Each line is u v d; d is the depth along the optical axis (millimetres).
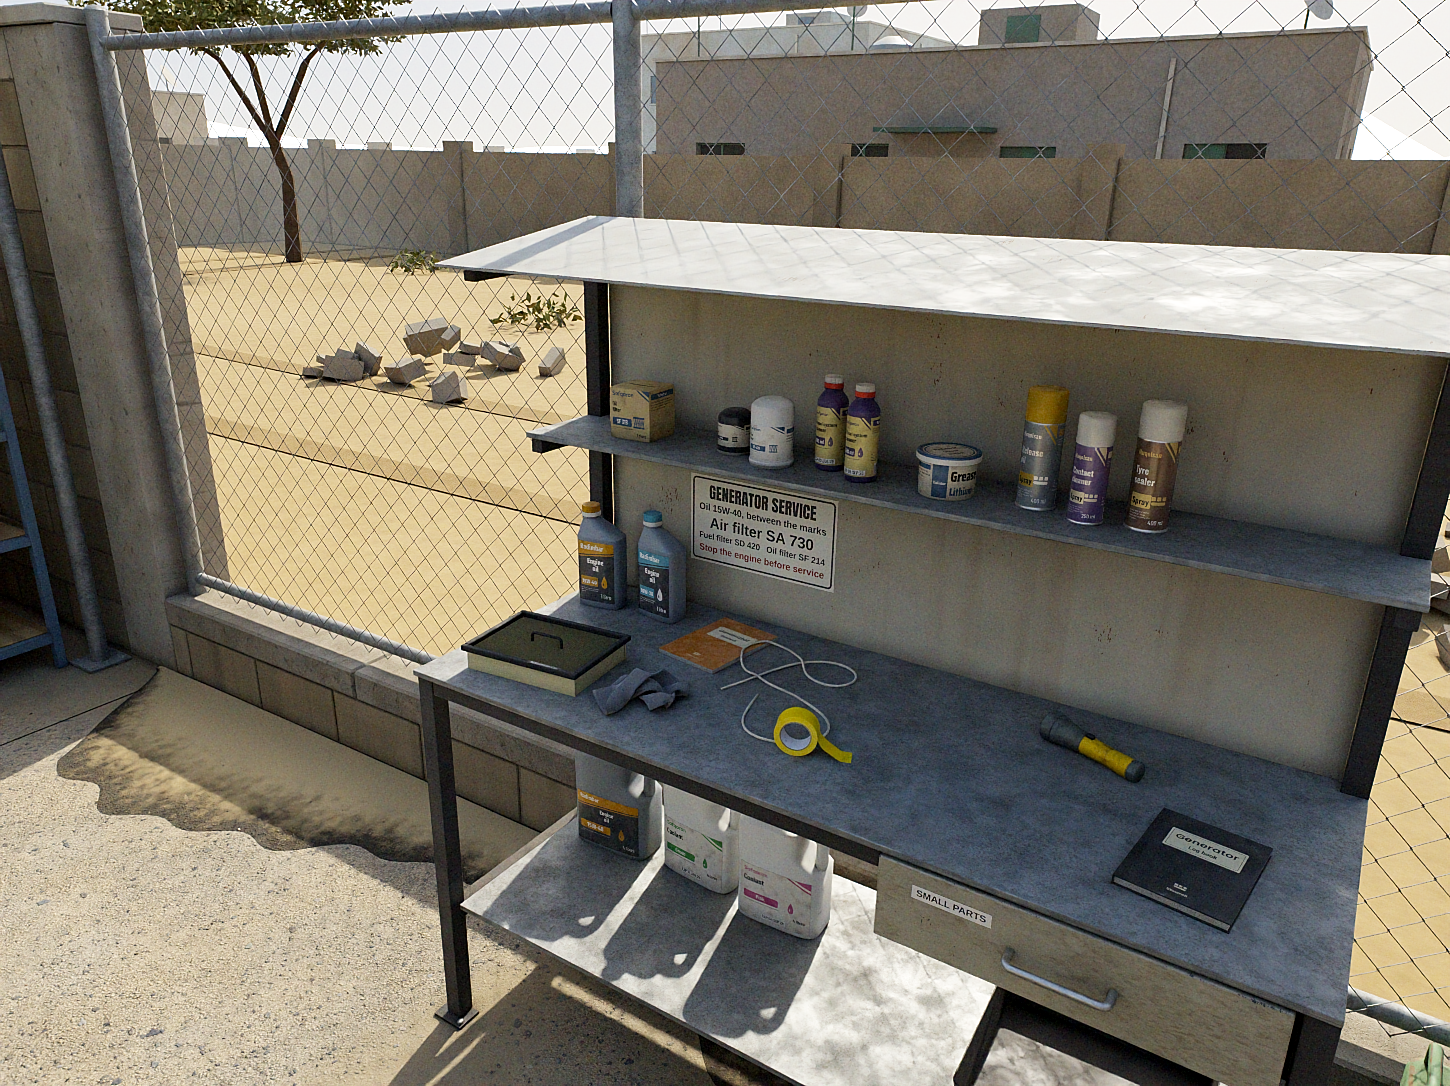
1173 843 1543
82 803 3099
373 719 3277
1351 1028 1976
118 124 3269
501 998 2401
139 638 3959
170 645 3846
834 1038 1924
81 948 2541
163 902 2696
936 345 1903
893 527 2055
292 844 2925
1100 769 1757
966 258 1690
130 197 3340
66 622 4271
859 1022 1960
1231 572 1511
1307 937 1386
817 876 2119
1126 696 1895
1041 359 1808
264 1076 2196
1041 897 1448
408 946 2554
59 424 3646
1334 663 1693
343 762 3314
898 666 2104
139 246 3391
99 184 3329
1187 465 1728
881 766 1753
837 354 2016
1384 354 1540
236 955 2522
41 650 4036
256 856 2874
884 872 1557
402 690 3152
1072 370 1785
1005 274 1583
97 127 3294
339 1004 2380
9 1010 2361
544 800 2935
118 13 3287
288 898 2714
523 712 1912
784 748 1780
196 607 3699
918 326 1911
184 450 3730
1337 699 1706
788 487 1879
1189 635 1804
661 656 2129
